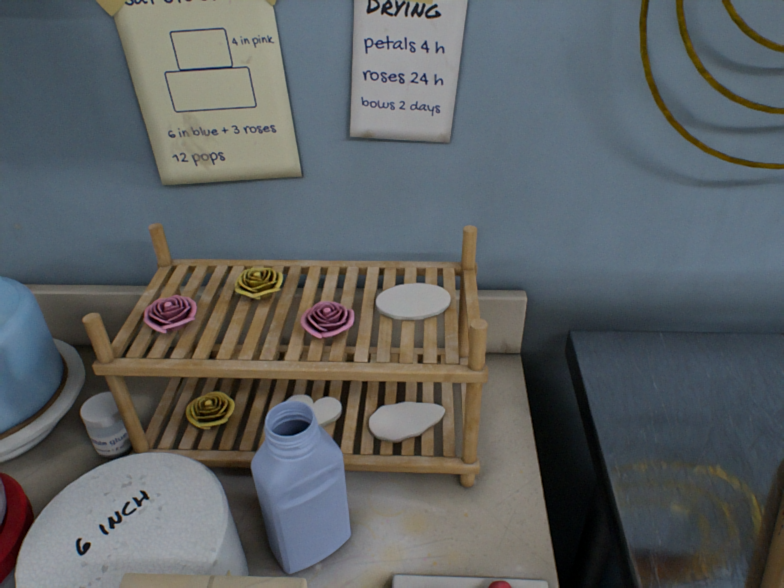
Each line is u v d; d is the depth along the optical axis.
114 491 0.503
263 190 0.683
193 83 0.615
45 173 0.685
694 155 0.634
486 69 0.595
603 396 0.652
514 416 0.693
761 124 0.612
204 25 0.584
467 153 0.646
